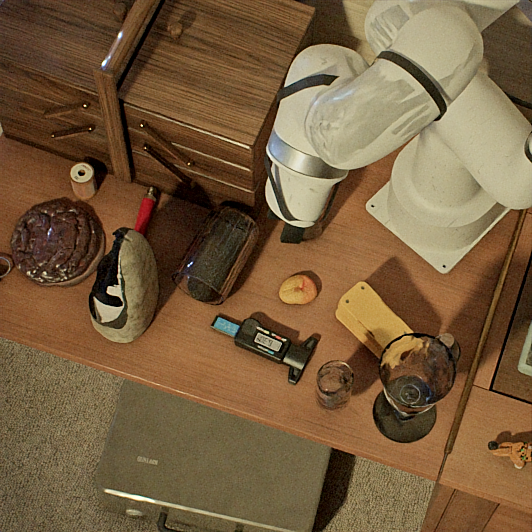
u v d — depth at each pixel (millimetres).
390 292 1634
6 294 1590
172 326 1592
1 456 2277
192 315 1600
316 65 1206
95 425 2313
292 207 1262
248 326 1585
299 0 1656
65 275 1594
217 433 2198
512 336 1624
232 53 1523
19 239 1605
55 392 2331
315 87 1197
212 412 2211
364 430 1562
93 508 2256
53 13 1523
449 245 1639
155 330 1588
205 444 2189
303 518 2154
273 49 1529
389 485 2317
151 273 1523
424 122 1197
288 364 1578
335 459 2327
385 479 2320
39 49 1502
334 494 2302
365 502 2301
